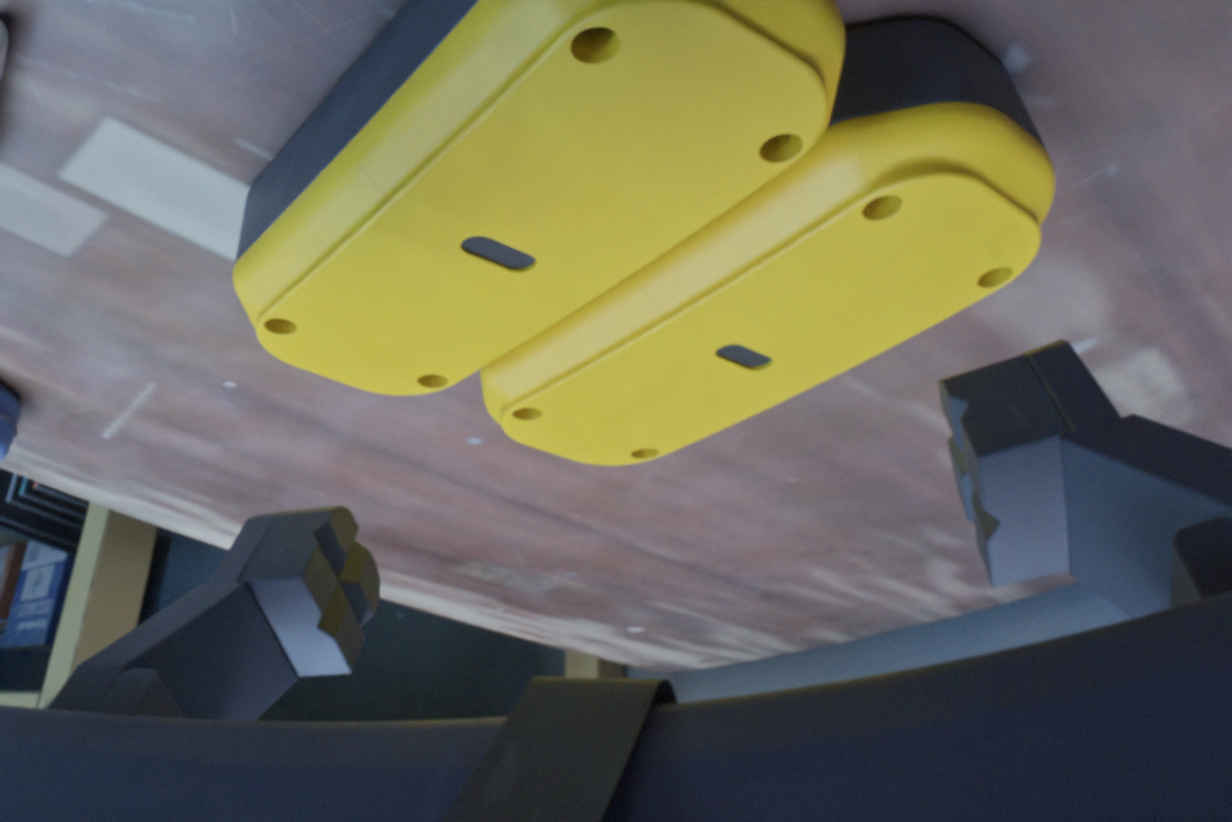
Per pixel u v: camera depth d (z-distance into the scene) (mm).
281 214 184
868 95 131
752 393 177
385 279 172
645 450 210
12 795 79
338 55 178
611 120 130
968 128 119
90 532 463
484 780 55
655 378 180
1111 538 56
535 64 126
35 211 242
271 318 192
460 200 151
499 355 185
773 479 275
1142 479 52
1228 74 120
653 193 139
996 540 67
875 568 325
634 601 397
